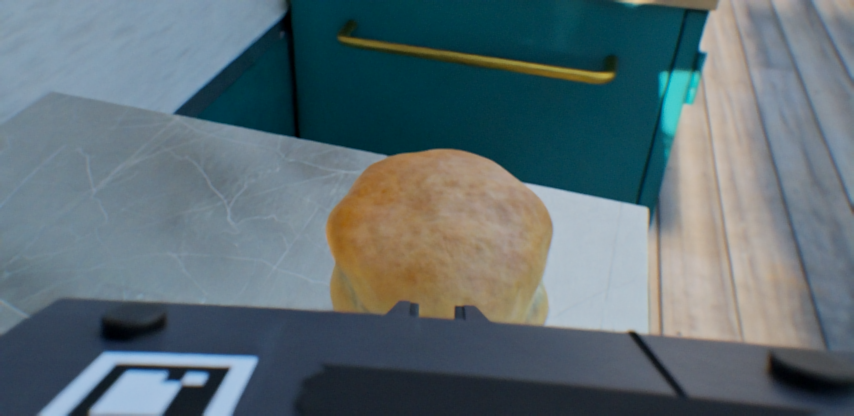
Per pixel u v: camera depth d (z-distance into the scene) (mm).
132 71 576
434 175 208
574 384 59
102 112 336
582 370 61
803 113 2187
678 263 1616
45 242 256
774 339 1436
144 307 69
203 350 63
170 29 617
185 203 275
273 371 59
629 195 798
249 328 69
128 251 252
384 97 844
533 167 822
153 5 588
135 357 61
